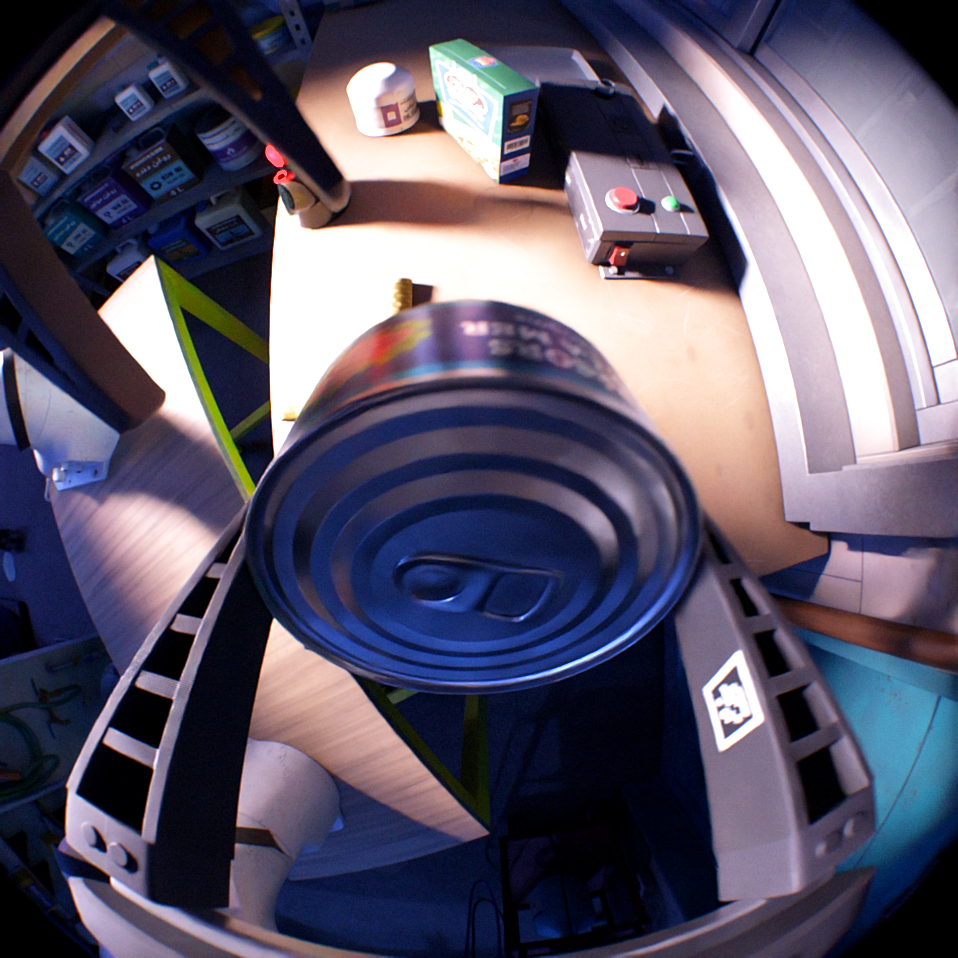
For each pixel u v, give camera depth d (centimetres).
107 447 44.3
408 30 40.7
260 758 39.3
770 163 29.6
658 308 36.6
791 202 29.5
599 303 36.7
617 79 38.9
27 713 59.6
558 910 86.6
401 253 37.5
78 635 131.4
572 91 32.1
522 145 32.5
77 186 68.1
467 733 68.1
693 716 103.0
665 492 6.6
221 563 7.0
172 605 6.1
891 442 24.6
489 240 37.3
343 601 8.1
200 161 84.6
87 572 44.8
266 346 90.7
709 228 37.0
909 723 23.2
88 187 64.0
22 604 130.6
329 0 38.1
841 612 25.8
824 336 31.0
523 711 126.3
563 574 7.7
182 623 5.9
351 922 119.0
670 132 36.1
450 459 6.1
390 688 127.7
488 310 7.6
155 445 45.5
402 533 7.0
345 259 37.6
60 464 38.8
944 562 17.0
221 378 135.5
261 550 7.2
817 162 25.6
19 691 60.3
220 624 6.1
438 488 6.4
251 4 43.0
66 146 40.2
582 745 124.9
